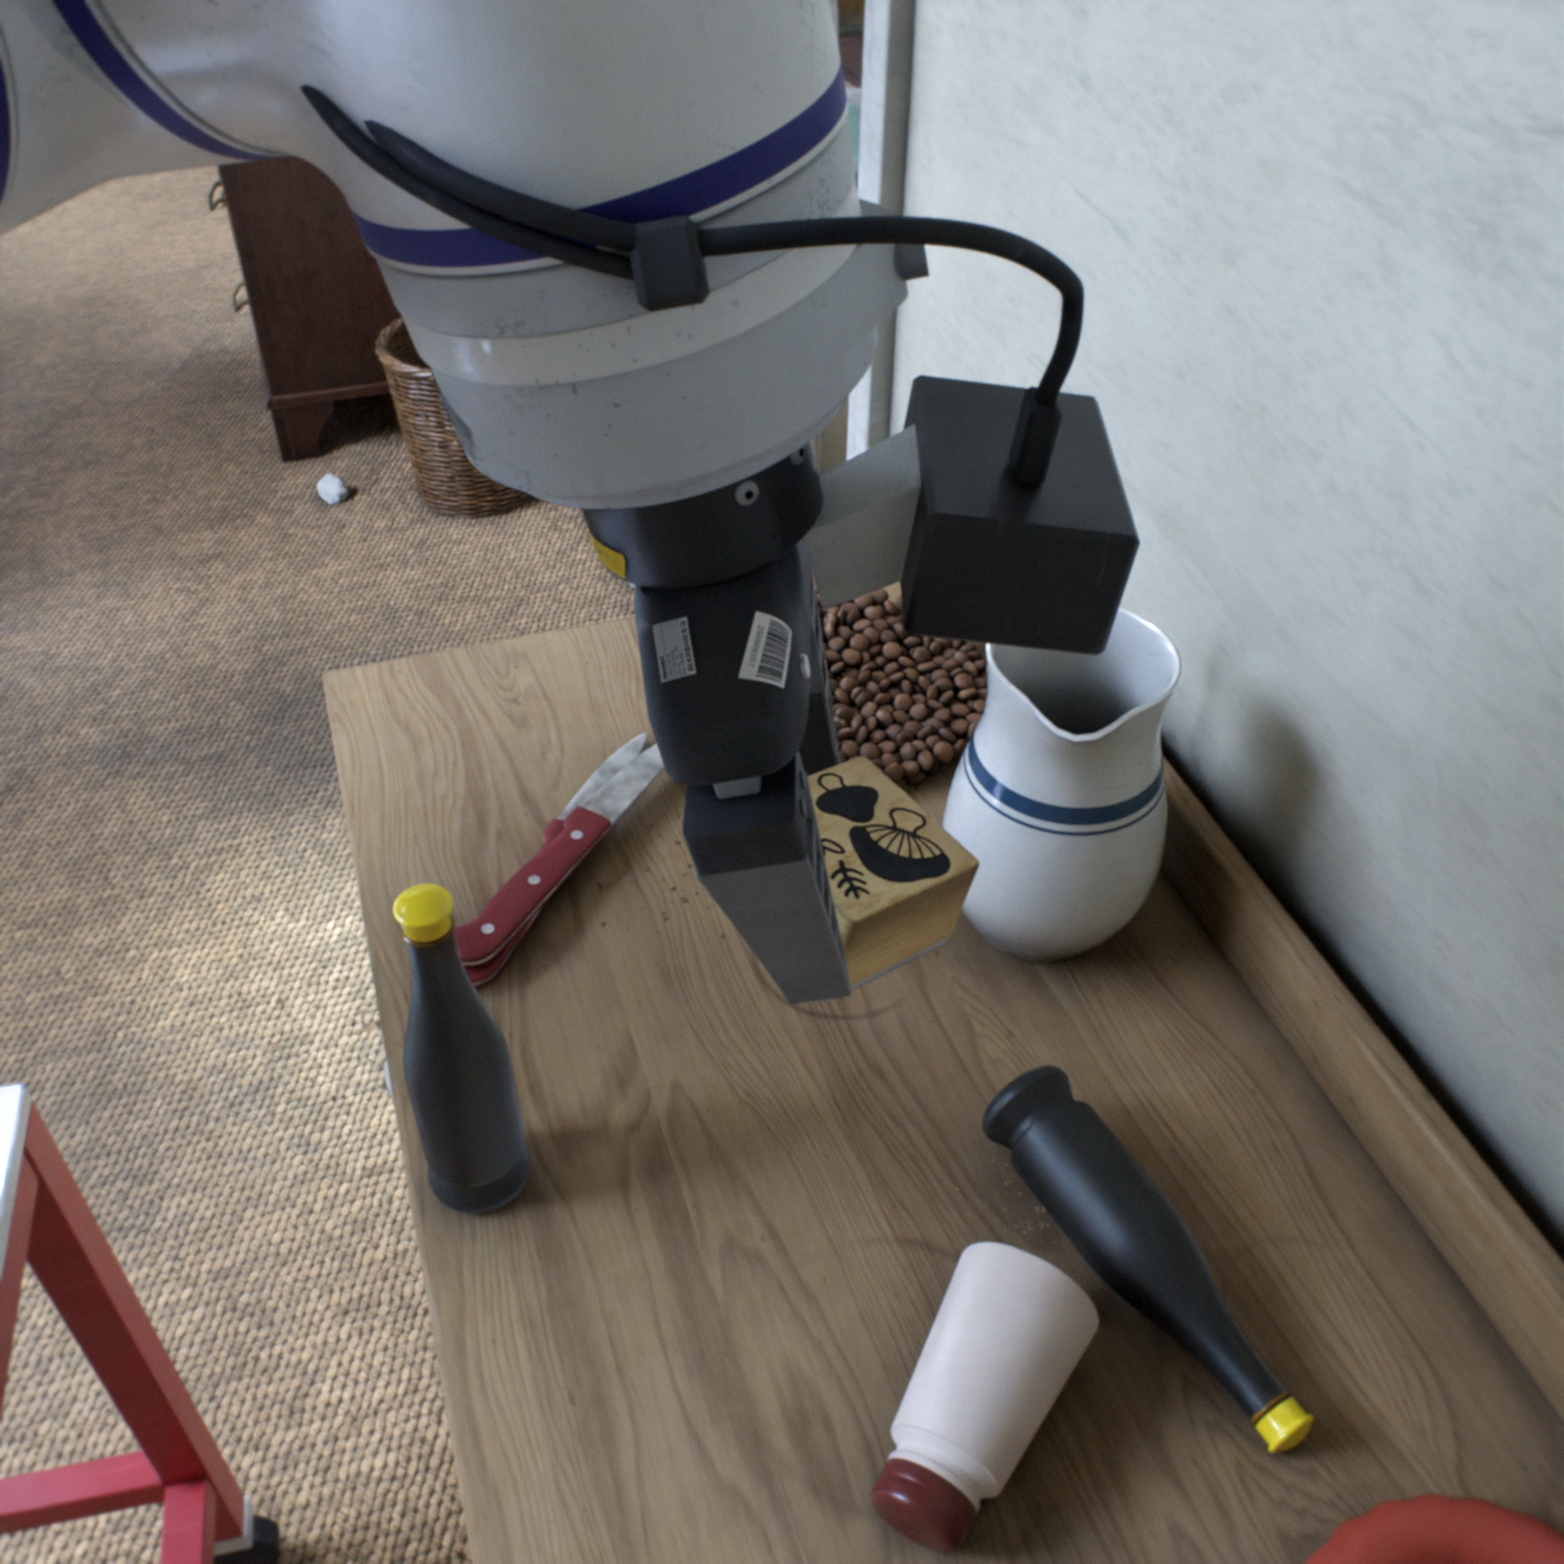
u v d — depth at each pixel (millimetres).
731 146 259
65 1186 949
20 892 1946
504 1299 656
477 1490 594
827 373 299
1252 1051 762
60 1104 1698
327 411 2737
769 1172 706
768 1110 732
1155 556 863
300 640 2363
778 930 369
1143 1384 630
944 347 1088
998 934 784
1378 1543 552
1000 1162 711
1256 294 720
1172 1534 584
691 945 813
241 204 2470
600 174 253
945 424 346
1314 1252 677
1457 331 599
